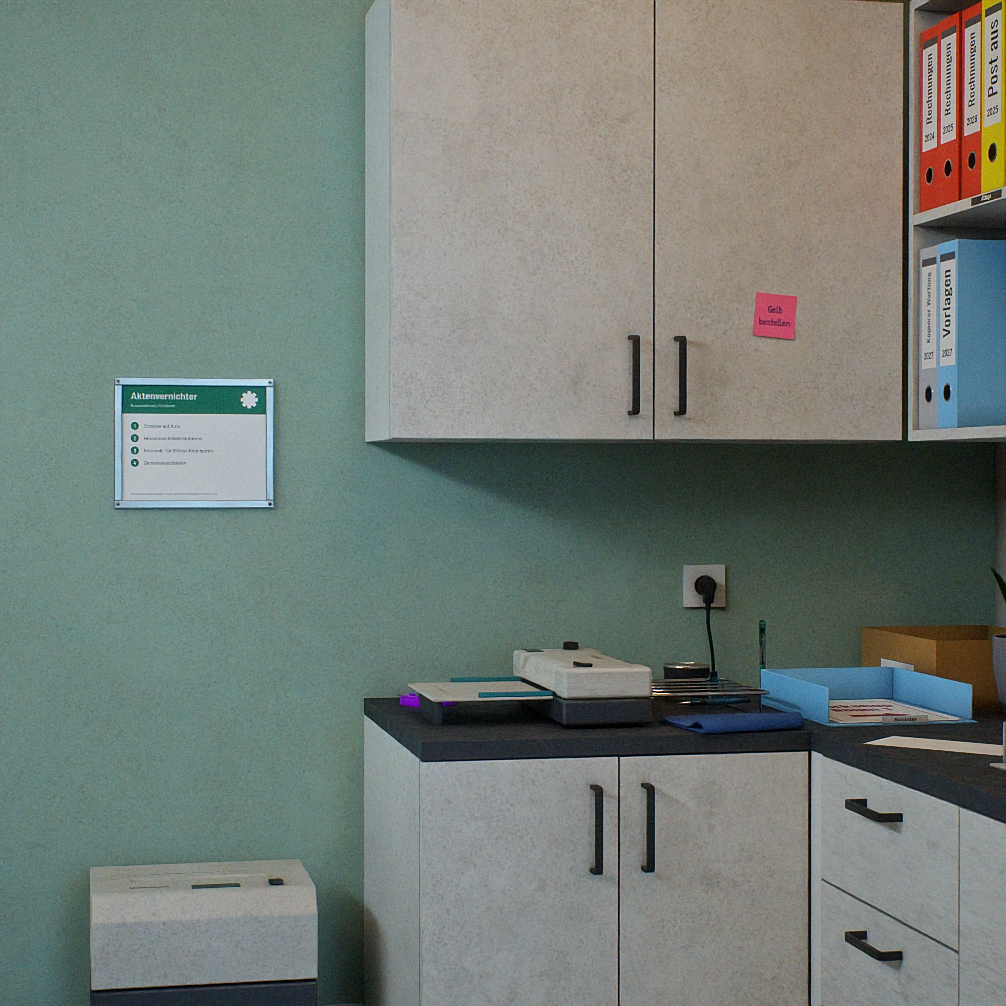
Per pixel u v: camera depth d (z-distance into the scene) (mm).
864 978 2977
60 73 3547
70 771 3562
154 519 3588
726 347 3485
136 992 3267
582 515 3754
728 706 3530
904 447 3888
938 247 3437
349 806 3667
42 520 3548
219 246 3608
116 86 3567
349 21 3653
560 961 3113
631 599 3776
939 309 3434
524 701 3481
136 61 3574
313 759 3652
